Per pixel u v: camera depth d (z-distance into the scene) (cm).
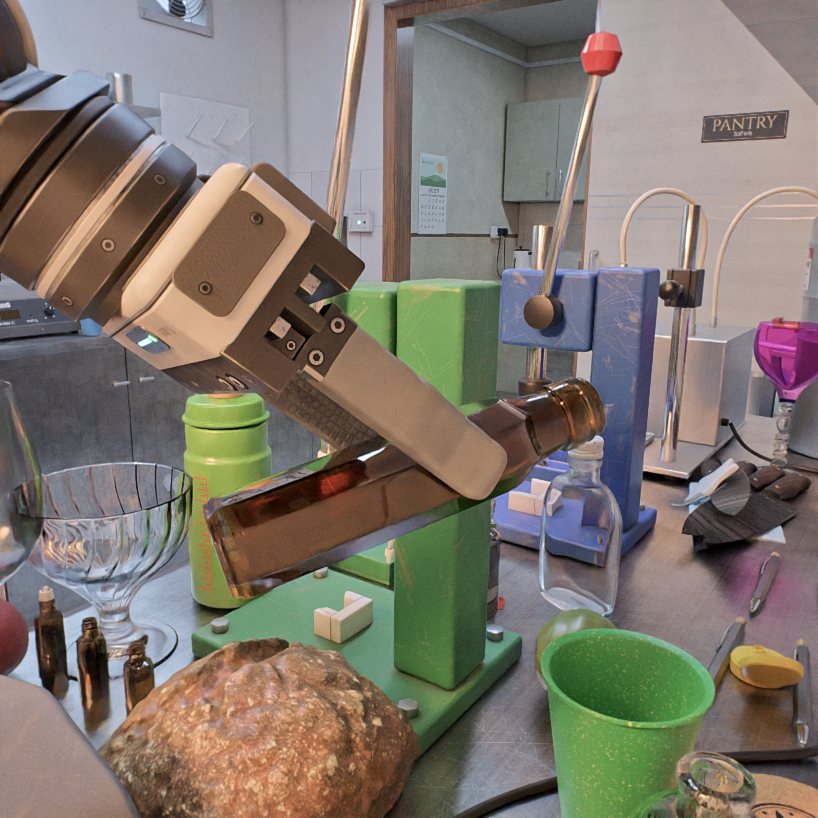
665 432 102.9
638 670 41.3
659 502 92.3
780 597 68.3
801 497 94.8
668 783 35.8
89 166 20.5
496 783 44.7
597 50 66.0
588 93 68.4
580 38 517.6
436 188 472.8
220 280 19.7
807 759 47.1
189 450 62.5
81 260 21.1
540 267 78.6
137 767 36.1
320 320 21.1
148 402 248.8
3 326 213.9
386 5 313.8
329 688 40.9
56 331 227.3
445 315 44.7
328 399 30.7
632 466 76.1
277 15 346.2
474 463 25.2
